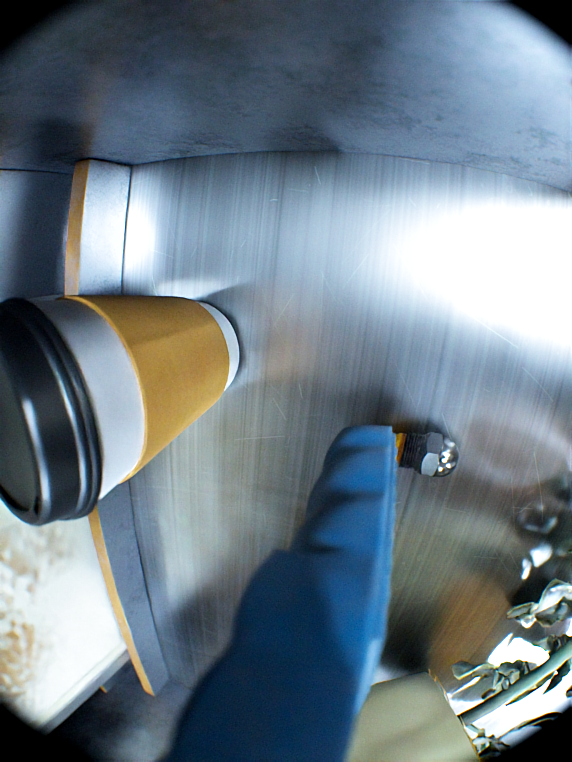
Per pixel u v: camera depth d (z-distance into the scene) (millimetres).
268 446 179
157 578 244
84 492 86
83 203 151
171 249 174
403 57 53
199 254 169
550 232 113
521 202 115
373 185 135
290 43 53
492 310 130
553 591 111
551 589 112
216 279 169
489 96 59
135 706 255
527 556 143
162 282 180
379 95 74
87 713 226
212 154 153
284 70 67
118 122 100
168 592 244
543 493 135
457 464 148
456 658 170
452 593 162
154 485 216
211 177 158
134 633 241
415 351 145
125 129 109
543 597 111
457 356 139
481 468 144
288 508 184
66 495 82
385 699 132
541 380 128
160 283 181
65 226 184
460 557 156
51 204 170
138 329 109
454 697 178
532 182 111
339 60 59
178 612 248
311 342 160
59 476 78
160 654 280
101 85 68
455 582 160
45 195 164
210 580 221
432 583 165
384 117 89
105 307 105
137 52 54
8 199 143
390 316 145
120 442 95
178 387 120
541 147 76
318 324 157
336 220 144
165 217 171
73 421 80
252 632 51
